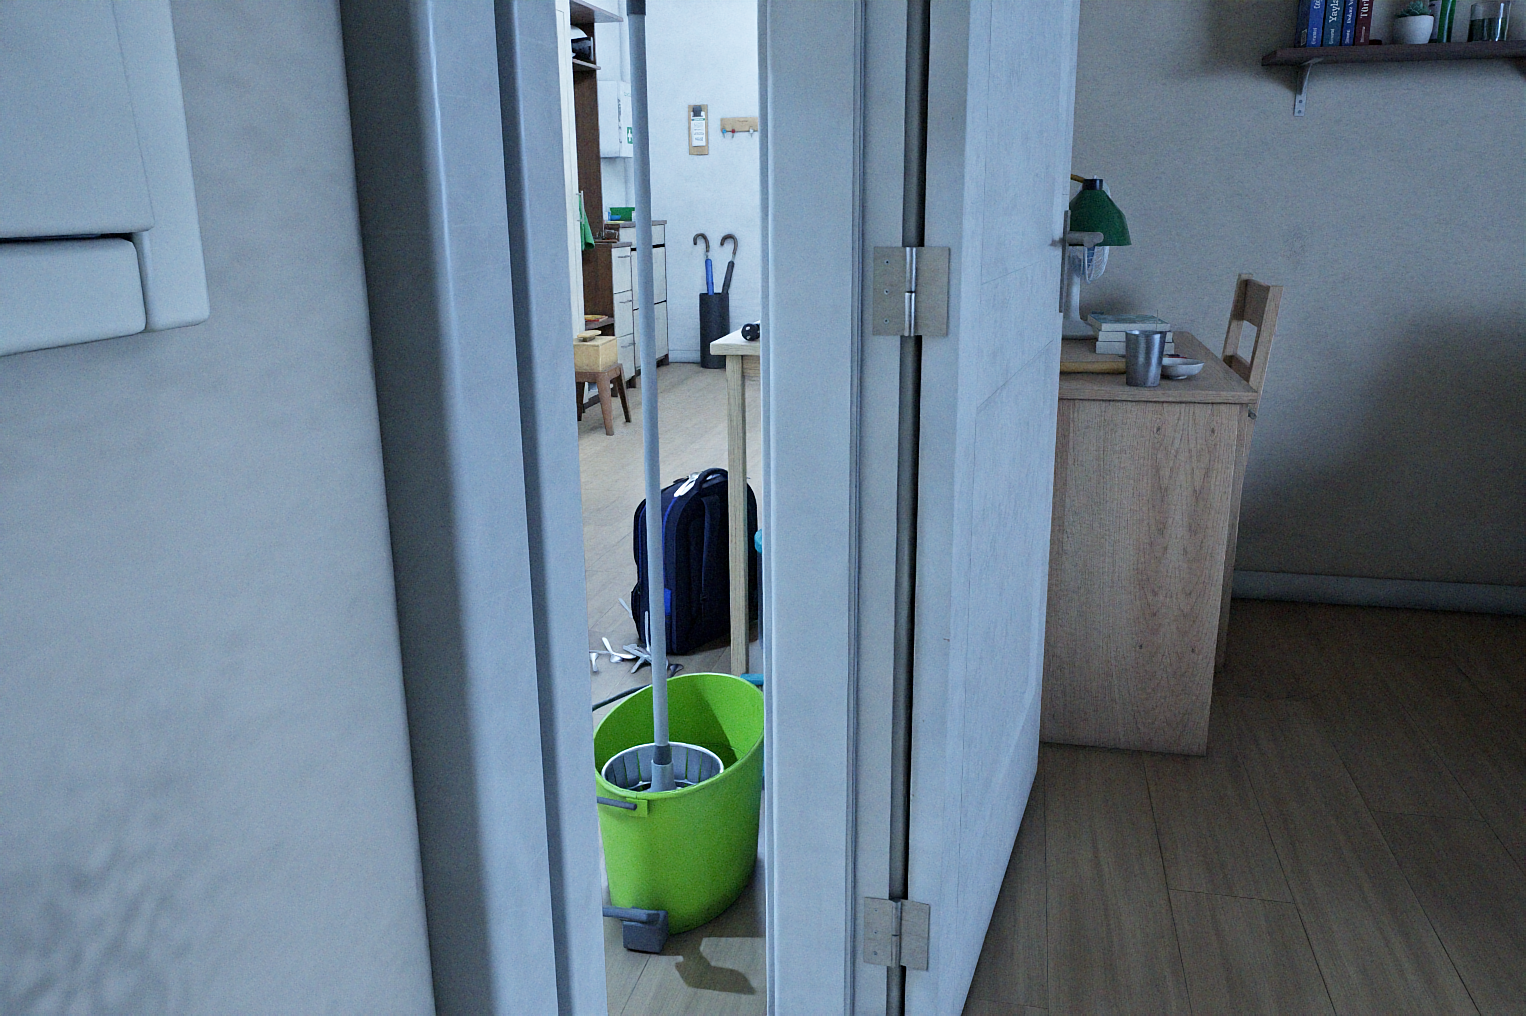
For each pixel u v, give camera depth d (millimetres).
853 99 1154
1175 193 3020
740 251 7660
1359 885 1894
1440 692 2617
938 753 1320
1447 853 1982
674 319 7876
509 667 264
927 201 1175
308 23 210
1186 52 2932
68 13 145
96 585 168
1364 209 2933
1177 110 2970
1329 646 2887
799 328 1220
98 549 168
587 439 5443
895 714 1330
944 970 1431
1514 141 2824
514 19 252
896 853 1375
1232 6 2884
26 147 138
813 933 1402
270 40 200
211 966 196
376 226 229
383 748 247
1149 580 2267
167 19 164
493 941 267
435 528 243
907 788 1362
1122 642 2310
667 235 7741
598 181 6612
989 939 1766
